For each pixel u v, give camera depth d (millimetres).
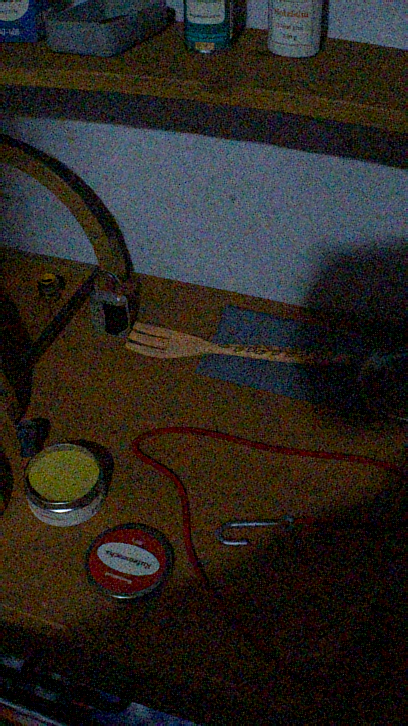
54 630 683
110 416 884
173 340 973
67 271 1083
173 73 684
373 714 599
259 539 750
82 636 669
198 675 638
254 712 659
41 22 779
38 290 1078
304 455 829
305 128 877
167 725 1170
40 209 1111
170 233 1057
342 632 637
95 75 695
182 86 673
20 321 1024
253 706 650
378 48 759
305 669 638
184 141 949
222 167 956
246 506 782
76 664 732
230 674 636
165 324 1013
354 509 775
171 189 1007
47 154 1038
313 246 986
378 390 825
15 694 1350
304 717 626
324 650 625
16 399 855
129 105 940
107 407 896
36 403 902
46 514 750
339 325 1008
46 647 730
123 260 1057
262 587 706
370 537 747
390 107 621
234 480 809
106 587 694
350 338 982
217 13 699
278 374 932
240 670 639
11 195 1112
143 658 652
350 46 760
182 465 826
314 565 724
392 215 912
